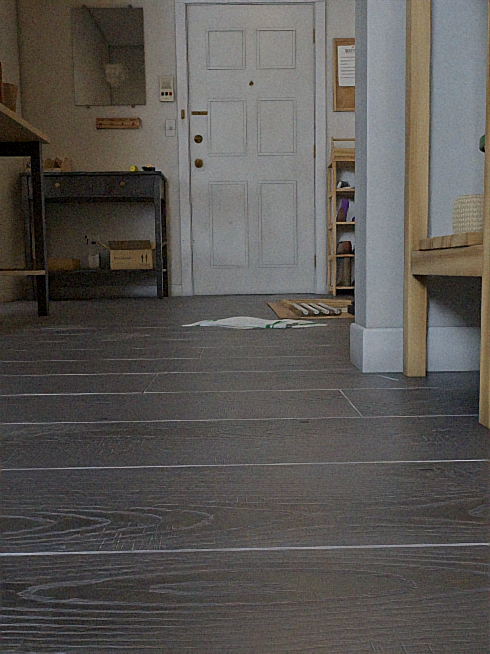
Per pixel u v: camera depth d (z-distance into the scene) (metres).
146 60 4.441
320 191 4.536
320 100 4.474
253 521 0.493
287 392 0.999
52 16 4.401
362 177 1.189
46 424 0.814
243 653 0.324
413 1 1.057
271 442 0.714
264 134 4.507
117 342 1.722
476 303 1.175
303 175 4.540
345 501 0.532
